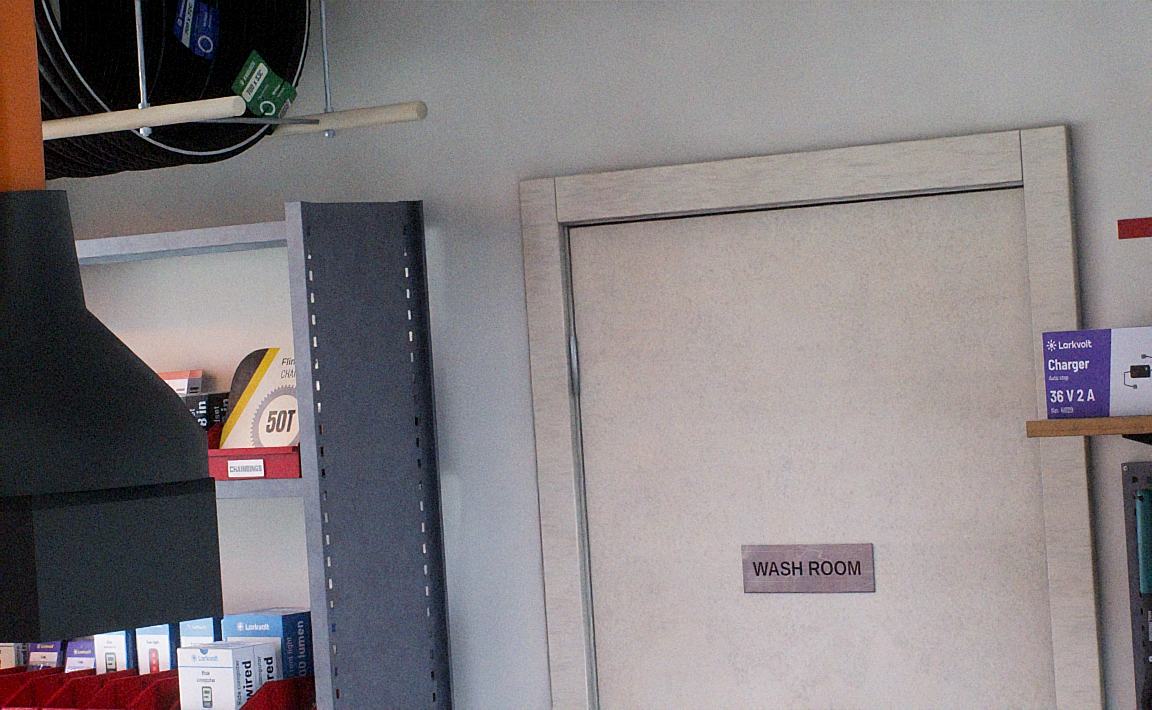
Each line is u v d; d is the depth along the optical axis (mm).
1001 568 5257
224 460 5806
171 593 442
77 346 438
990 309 5249
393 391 5848
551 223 5750
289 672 5930
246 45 5936
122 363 441
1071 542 5156
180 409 446
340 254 5753
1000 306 5238
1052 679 5210
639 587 5693
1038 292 5173
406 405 5875
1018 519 5235
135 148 5538
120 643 6305
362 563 5761
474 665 5921
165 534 442
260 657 5881
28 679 6366
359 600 5750
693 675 5632
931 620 5340
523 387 5827
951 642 5319
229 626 6002
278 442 5803
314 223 5703
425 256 5908
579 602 5749
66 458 426
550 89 5762
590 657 5762
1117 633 5134
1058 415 4931
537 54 5776
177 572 443
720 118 5547
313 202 6108
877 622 5403
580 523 5755
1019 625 5242
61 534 427
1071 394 4915
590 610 5758
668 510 5649
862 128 5378
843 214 5409
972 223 5263
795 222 5467
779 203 5482
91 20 6214
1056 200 5147
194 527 446
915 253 5329
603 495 5732
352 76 6037
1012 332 5227
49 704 6112
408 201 5905
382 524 5808
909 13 5314
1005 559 5252
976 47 5242
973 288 5267
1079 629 5154
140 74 5361
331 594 5693
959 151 5248
